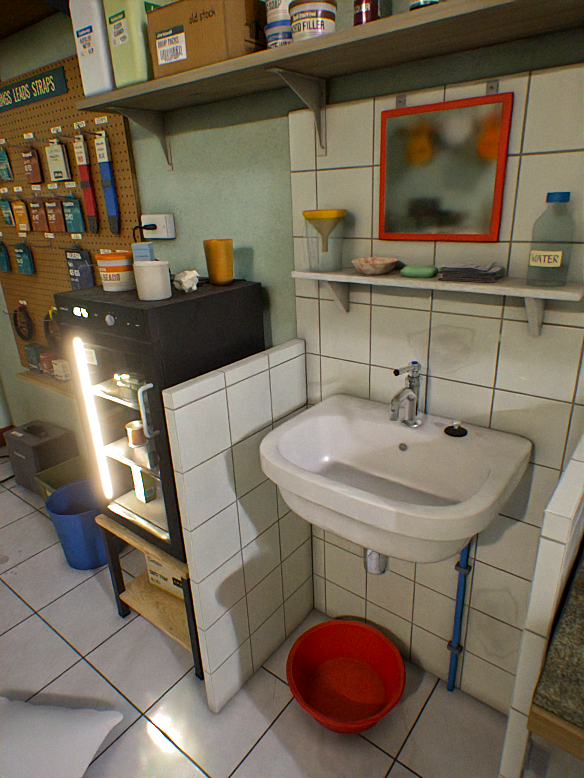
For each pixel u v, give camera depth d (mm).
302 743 1274
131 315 1106
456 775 1191
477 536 1204
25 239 2100
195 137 1370
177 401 1025
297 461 1154
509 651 1249
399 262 1106
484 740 1263
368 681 1424
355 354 1257
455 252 1023
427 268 992
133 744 1289
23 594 1802
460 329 1068
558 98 837
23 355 2484
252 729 1313
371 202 1103
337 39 834
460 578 1247
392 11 962
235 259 1420
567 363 957
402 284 993
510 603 1204
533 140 878
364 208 1117
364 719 1220
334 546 1529
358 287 1191
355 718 1325
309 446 1188
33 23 1642
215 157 1349
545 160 876
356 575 1508
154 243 1620
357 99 1051
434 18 735
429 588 1348
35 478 2235
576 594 667
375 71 1017
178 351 1155
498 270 914
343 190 1136
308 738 1286
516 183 916
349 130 1082
